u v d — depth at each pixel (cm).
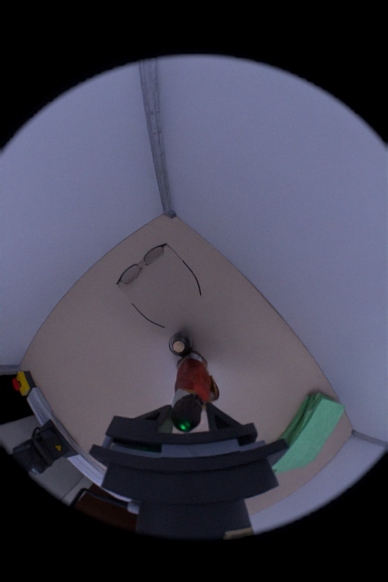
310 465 14.1
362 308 10.2
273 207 14.2
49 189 10.0
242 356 27.1
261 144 8.2
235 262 30.9
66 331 26.8
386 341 6.7
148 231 34.6
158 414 8.4
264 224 17.5
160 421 6.9
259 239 20.4
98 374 24.8
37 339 25.2
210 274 31.6
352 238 7.8
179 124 10.7
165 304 29.6
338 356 18.0
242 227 21.5
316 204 9.3
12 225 7.5
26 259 13.9
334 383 22.2
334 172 5.1
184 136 12.7
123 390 24.2
